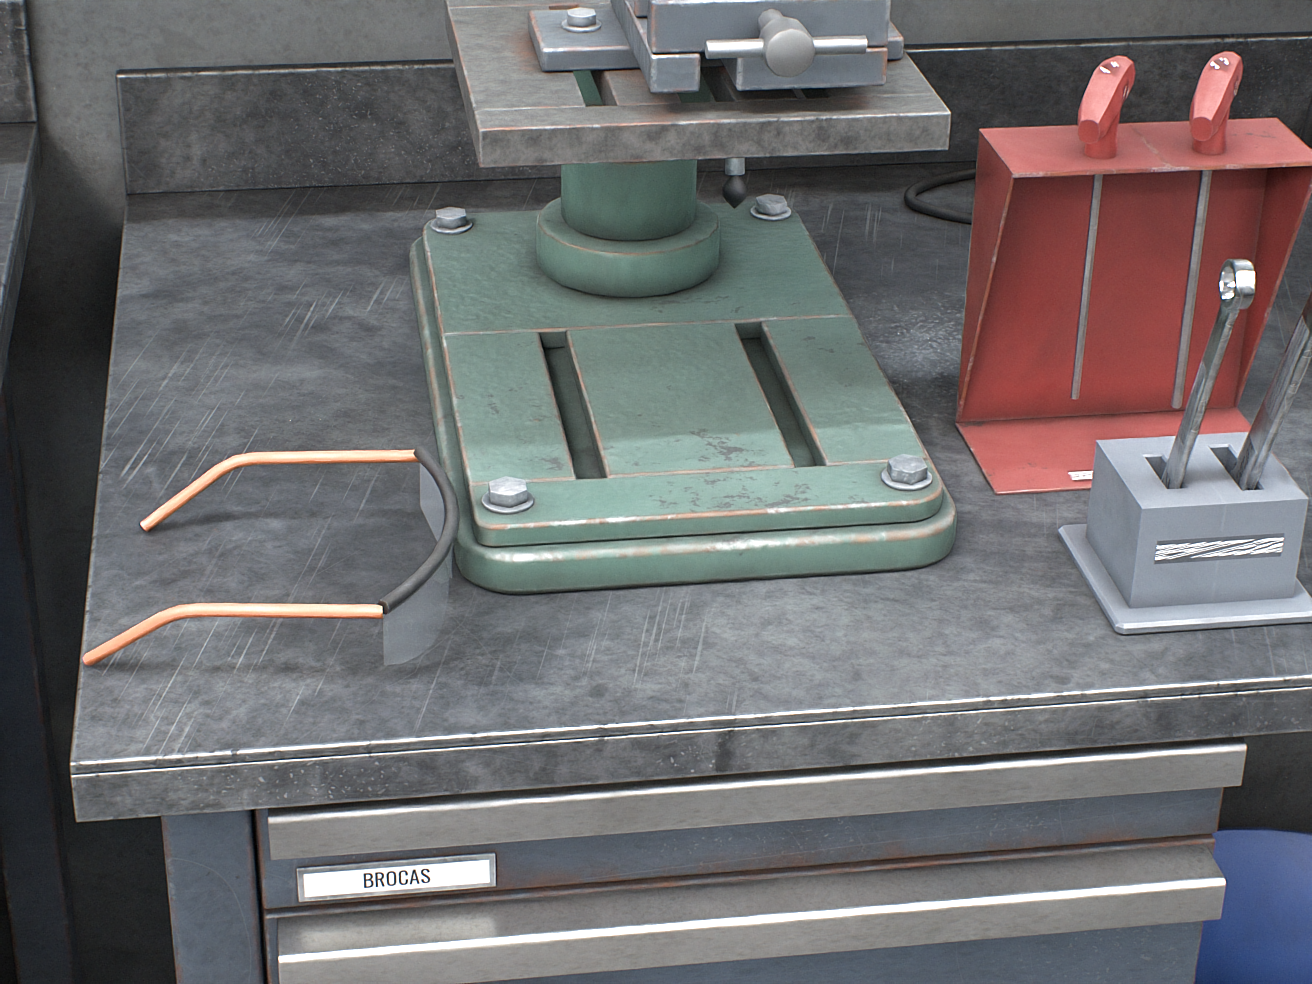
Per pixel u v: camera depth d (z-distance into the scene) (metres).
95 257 1.603
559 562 1.135
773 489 1.166
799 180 1.616
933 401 1.330
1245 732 1.102
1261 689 1.094
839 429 1.223
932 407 1.323
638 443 1.205
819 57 1.078
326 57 1.564
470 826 1.099
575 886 1.165
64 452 1.664
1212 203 1.265
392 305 1.429
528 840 1.144
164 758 1.023
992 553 1.185
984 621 1.129
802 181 1.614
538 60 1.151
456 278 1.379
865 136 1.097
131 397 1.317
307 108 1.563
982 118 1.636
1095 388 1.306
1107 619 1.133
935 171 1.635
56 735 1.767
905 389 1.342
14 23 1.510
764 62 1.075
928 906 1.162
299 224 1.534
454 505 1.127
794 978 1.208
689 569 1.147
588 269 1.354
